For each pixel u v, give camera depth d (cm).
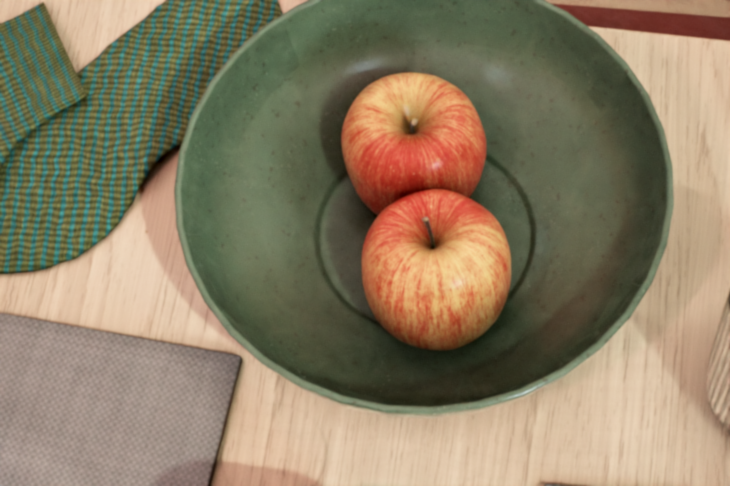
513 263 83.0
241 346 82.5
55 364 82.0
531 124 85.2
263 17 91.2
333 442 79.9
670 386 80.2
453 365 79.4
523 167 85.2
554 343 78.6
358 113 80.4
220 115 82.6
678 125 87.0
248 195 83.5
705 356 80.8
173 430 80.0
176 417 80.3
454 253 75.6
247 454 79.8
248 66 83.1
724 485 77.7
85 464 79.4
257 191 83.8
